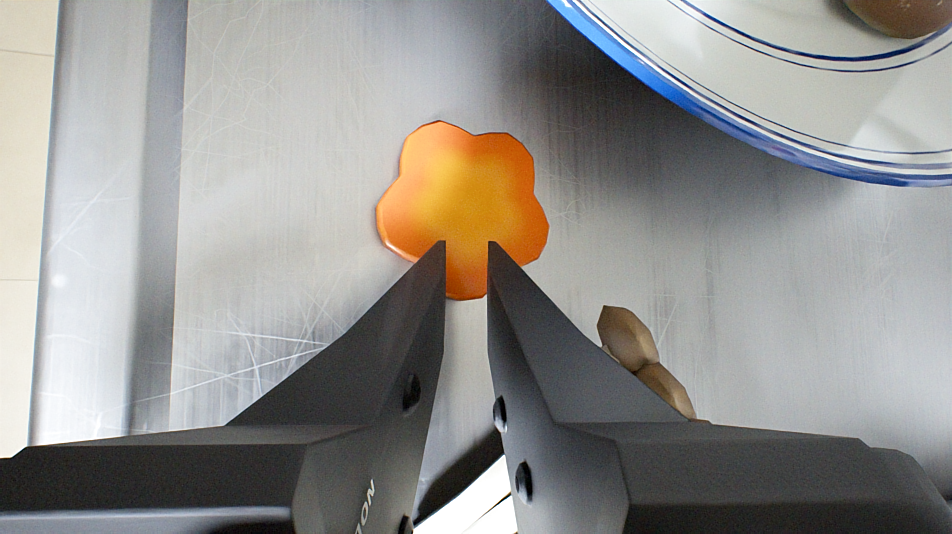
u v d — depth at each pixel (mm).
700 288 168
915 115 169
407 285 105
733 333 170
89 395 113
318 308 133
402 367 84
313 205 135
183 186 126
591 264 157
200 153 128
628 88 168
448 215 140
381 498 80
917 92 176
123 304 117
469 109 151
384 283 138
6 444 791
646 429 64
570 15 120
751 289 174
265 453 50
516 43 157
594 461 59
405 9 148
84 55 119
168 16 127
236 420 72
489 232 143
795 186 185
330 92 139
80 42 119
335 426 69
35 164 837
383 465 79
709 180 174
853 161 143
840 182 191
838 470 52
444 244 122
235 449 50
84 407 113
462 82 151
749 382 170
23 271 818
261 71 134
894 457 54
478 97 152
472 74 152
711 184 174
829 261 186
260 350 128
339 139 139
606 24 125
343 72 141
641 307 161
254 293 129
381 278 138
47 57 856
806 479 51
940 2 169
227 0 134
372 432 72
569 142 159
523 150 149
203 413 123
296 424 71
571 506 69
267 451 50
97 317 115
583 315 155
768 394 172
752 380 171
